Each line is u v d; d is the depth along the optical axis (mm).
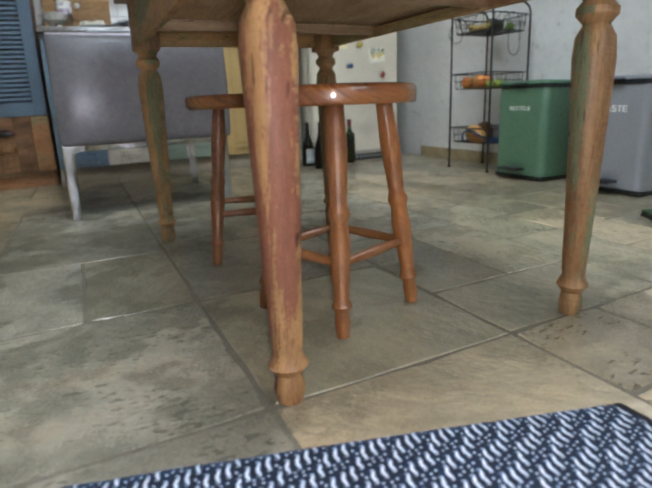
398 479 556
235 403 727
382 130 958
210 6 1097
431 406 702
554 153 2461
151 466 601
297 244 653
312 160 3406
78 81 1886
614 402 690
